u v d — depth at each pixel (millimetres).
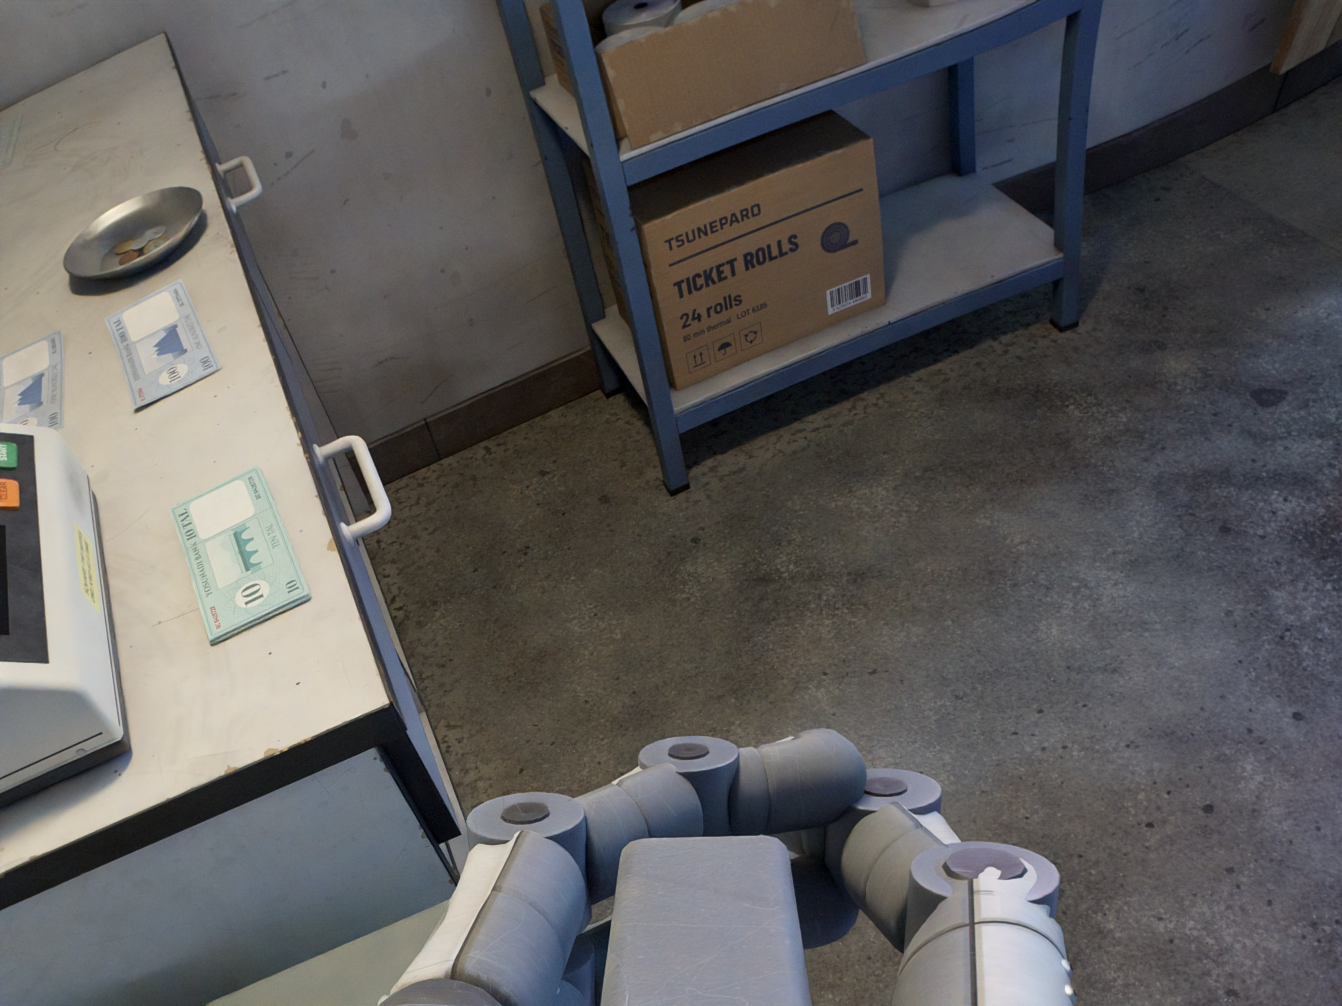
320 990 711
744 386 1743
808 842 206
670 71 1391
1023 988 140
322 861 742
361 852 747
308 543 749
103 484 853
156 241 1045
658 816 181
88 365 961
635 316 1608
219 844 705
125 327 968
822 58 1408
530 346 1966
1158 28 1826
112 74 1391
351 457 2013
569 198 1751
